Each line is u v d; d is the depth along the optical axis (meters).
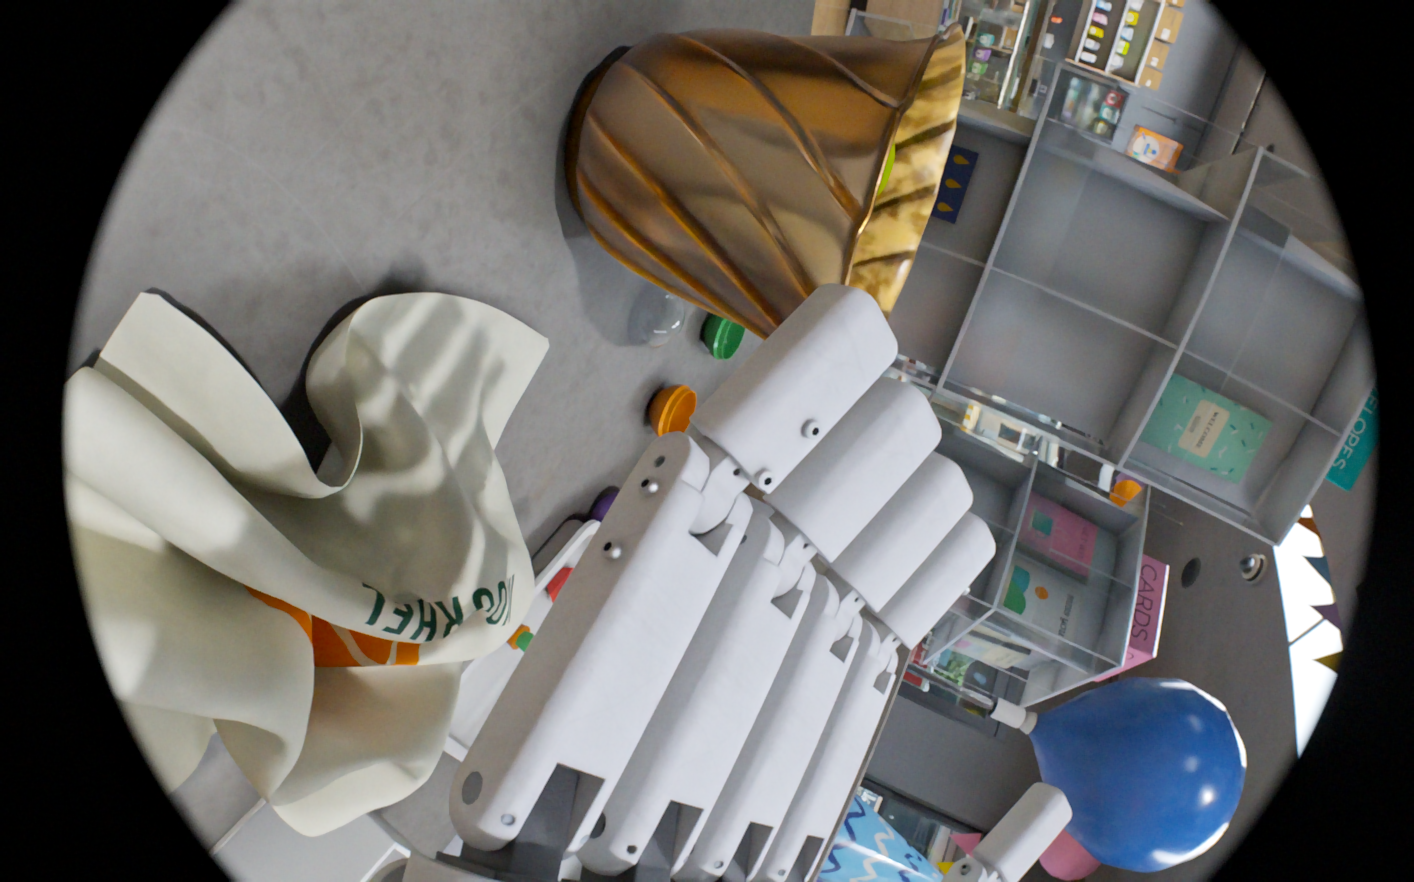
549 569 0.356
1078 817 0.465
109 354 0.101
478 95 0.188
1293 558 1.913
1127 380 0.597
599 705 0.059
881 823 0.447
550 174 0.242
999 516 0.994
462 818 0.052
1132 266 0.552
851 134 0.167
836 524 0.084
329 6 0.122
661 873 0.066
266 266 0.145
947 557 0.107
